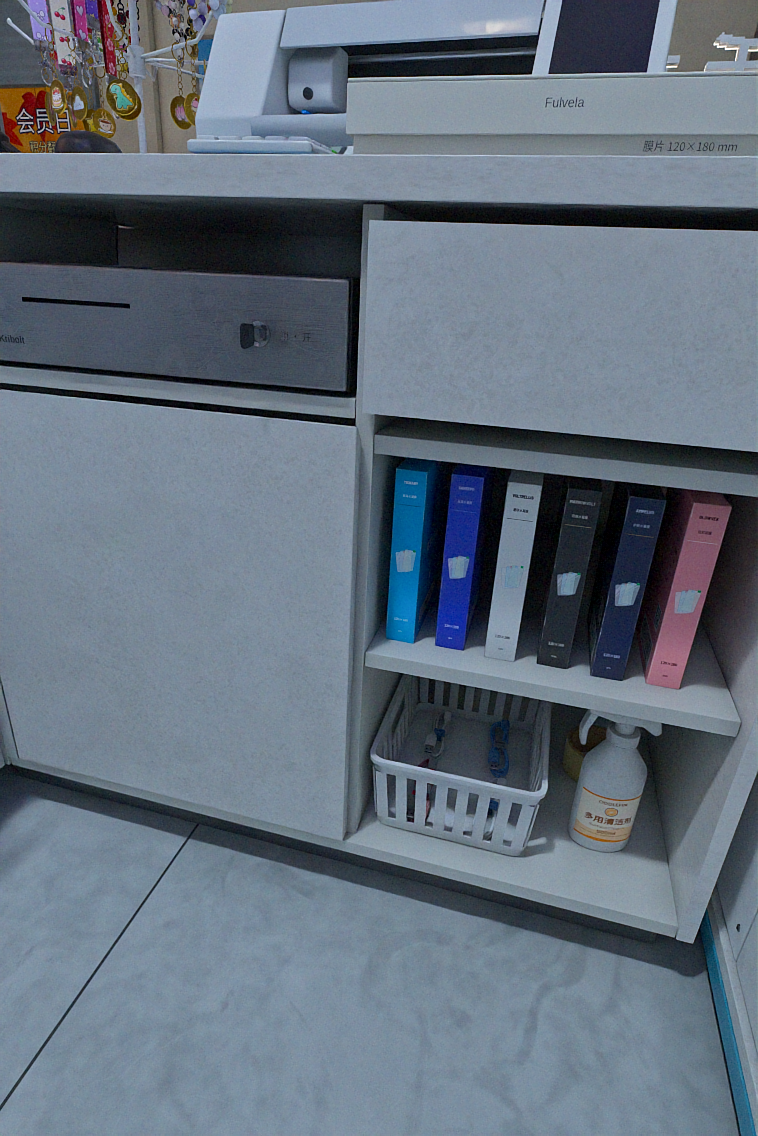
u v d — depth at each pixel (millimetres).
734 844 742
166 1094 619
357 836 799
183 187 538
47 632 783
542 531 1065
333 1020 687
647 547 606
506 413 538
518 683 661
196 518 661
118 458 658
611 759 746
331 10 715
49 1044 654
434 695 1078
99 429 651
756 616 620
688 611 624
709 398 493
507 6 662
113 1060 643
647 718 638
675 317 479
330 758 739
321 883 841
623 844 793
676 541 626
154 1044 658
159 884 829
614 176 456
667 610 629
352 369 591
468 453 579
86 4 766
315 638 680
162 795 850
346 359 571
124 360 628
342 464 595
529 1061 659
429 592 775
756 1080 589
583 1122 613
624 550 613
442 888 842
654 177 450
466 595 681
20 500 714
